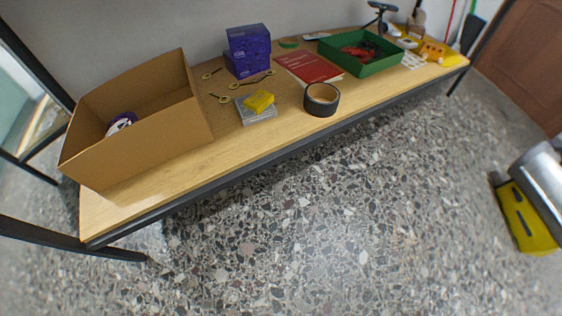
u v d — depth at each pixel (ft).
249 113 1.473
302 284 1.705
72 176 0.989
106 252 1.281
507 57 2.771
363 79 1.797
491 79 3.517
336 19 2.548
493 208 1.805
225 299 1.652
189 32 1.843
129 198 1.231
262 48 1.618
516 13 2.032
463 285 1.399
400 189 2.151
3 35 0.616
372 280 1.647
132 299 1.600
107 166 1.114
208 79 1.909
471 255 1.559
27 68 1.001
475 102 3.041
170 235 2.021
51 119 1.991
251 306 1.611
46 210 2.187
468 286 1.375
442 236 1.765
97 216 1.155
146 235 2.018
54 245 0.810
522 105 2.874
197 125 1.256
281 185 2.295
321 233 1.969
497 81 3.358
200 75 1.970
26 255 1.718
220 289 1.708
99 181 1.171
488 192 1.946
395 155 2.415
